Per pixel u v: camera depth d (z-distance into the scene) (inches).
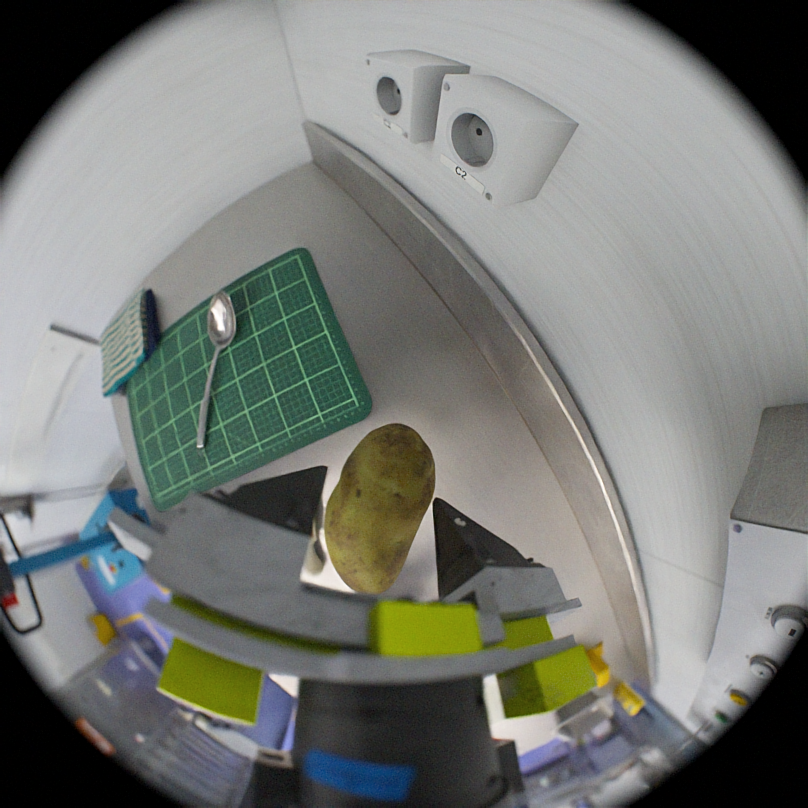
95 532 23.04
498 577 3.20
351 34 3.11
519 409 12.91
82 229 6.25
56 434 14.61
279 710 29.68
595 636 11.57
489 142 4.25
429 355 13.20
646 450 6.88
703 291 2.80
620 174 2.94
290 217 13.93
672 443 5.53
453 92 3.06
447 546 4.53
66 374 12.37
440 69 3.00
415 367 13.12
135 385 12.41
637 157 2.26
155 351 12.69
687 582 5.40
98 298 11.94
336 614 2.02
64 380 12.43
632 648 10.02
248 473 12.34
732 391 2.89
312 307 13.17
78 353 12.74
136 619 38.40
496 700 10.85
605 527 9.75
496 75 2.85
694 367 3.90
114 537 21.68
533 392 10.70
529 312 9.63
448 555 4.36
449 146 4.72
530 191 5.15
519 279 8.90
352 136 10.23
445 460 12.72
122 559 23.10
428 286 13.58
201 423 11.78
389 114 5.12
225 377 12.68
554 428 10.56
